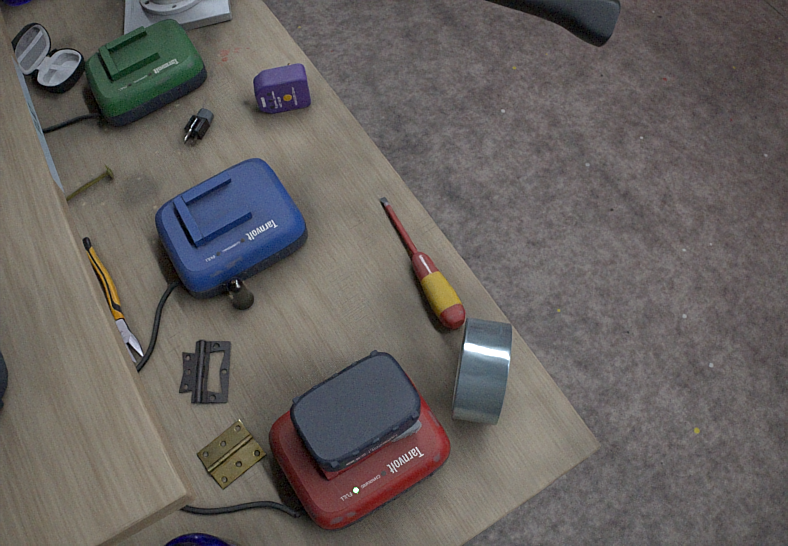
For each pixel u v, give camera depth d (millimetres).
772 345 1702
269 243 776
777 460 1563
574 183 1934
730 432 1601
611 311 1755
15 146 339
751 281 1789
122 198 866
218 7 1001
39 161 333
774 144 2005
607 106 2064
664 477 1557
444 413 736
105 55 896
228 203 794
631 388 1660
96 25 1021
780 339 1710
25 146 338
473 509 689
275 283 808
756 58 2176
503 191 1923
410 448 665
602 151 1985
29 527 250
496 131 2019
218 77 957
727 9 2289
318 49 2181
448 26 2223
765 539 1477
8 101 354
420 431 673
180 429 728
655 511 1521
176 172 882
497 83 2105
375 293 801
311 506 643
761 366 1677
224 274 767
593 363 1692
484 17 2243
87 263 315
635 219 1879
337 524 643
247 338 777
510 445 719
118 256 827
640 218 1881
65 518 253
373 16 2249
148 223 848
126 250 830
